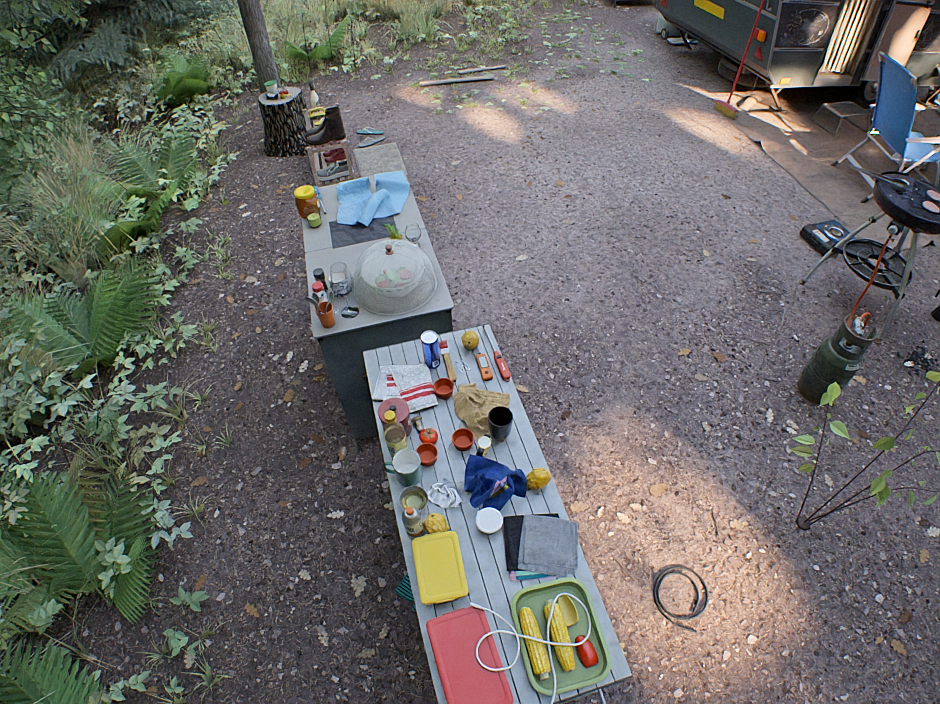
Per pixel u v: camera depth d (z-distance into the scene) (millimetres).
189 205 3780
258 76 4393
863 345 2250
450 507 1501
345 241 2272
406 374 1771
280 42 5948
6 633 1758
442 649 1198
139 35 6173
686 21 5185
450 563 1339
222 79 5739
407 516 1341
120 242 3402
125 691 1761
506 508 1494
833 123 4735
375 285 2063
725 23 4606
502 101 4958
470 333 1843
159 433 2479
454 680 1152
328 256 2212
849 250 2894
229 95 5205
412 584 1362
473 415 1649
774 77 4401
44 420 2691
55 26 4745
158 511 2204
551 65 5574
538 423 2607
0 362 2641
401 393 1725
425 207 3817
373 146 4446
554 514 1465
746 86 5015
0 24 2331
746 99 4935
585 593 1303
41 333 2625
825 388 2493
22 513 1883
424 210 3792
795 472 2366
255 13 3962
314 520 2310
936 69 4711
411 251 2062
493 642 1204
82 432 2590
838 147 4404
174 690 1767
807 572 2055
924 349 2819
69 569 1943
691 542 2184
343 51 6053
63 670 1637
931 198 2438
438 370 1823
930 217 2338
